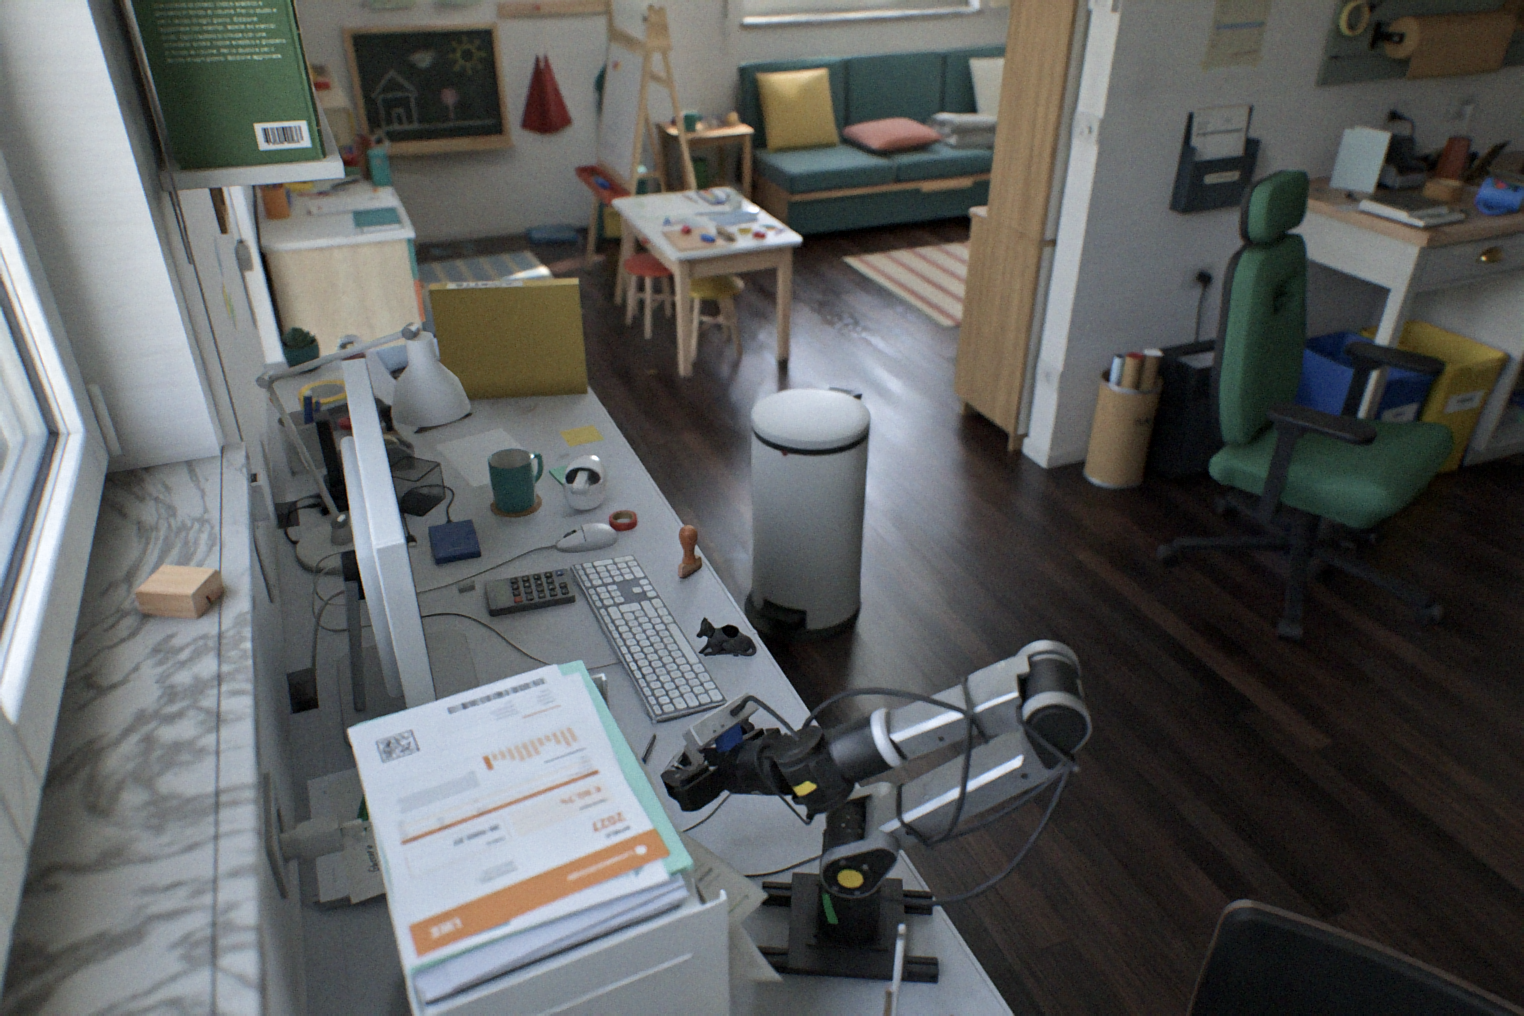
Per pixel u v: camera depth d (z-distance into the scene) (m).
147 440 1.366
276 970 1.023
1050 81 3.293
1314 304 3.925
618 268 5.616
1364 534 3.372
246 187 3.731
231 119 1.407
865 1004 1.171
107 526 1.256
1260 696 2.763
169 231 1.389
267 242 3.583
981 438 3.984
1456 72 3.433
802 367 4.534
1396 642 2.957
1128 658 2.890
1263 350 2.912
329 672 1.642
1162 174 3.386
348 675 1.623
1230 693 2.772
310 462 1.846
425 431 2.330
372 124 5.572
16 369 1.169
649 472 3.753
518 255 5.779
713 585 1.841
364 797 1.378
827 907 1.184
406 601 1.228
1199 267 3.616
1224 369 2.913
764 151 6.087
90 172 1.210
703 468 3.780
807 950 1.197
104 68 1.170
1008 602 3.105
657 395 4.292
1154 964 2.095
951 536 3.406
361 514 1.376
